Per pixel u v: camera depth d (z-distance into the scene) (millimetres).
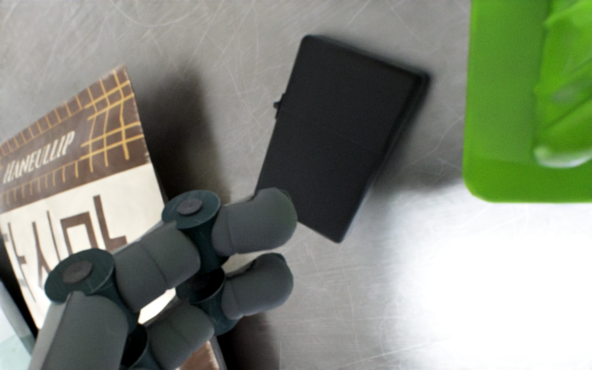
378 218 135
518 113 62
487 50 62
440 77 109
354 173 121
